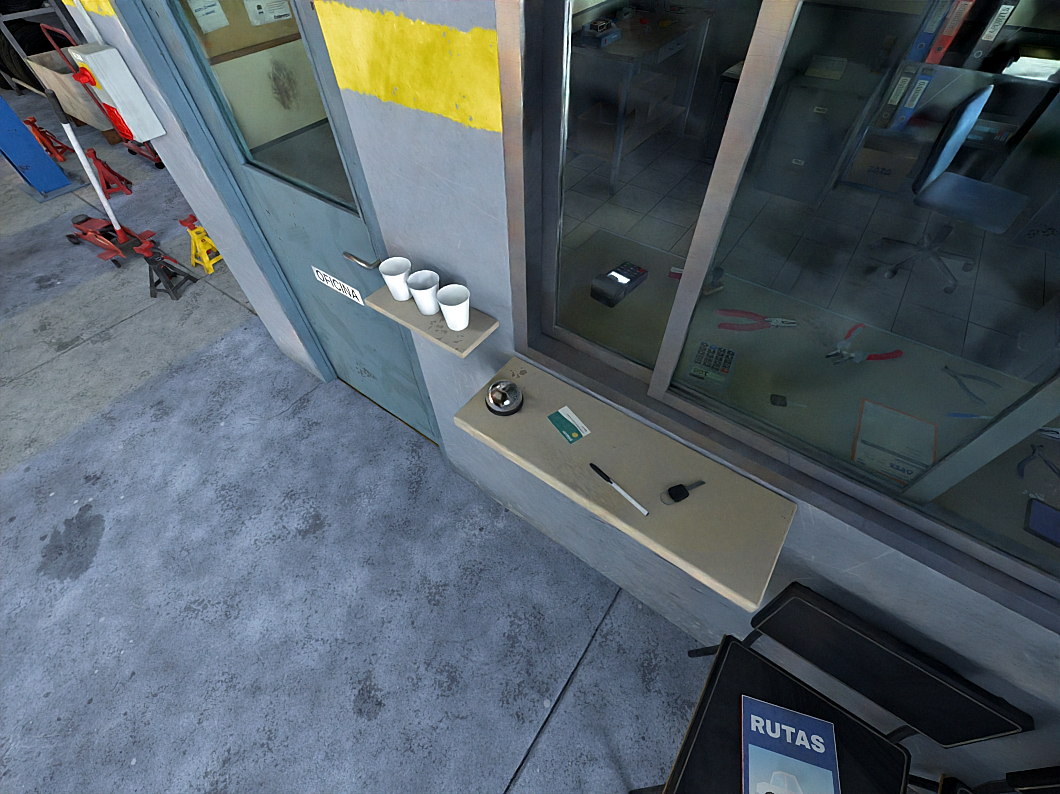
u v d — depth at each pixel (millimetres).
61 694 1535
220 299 2823
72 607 1708
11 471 2081
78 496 1996
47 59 4244
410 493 1974
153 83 1353
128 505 1964
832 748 1030
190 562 1805
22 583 1767
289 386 2368
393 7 701
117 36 1299
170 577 1770
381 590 1724
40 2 4202
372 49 778
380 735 1448
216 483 2022
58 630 1659
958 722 866
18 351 2569
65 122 2247
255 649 1608
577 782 1368
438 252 1041
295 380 2393
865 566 867
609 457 934
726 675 1125
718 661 1149
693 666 1550
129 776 1398
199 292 2870
